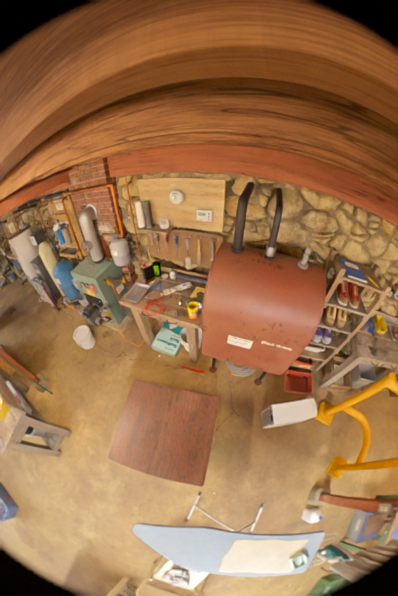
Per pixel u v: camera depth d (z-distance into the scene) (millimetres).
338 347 1480
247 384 1903
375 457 968
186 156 1120
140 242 1980
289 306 984
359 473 907
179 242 1695
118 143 380
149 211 1453
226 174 1203
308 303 956
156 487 1105
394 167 185
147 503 963
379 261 1108
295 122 236
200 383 1924
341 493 807
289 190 1102
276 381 1906
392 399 1428
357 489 761
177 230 1607
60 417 1467
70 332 2337
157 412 1340
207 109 272
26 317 2491
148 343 2187
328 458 1174
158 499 1011
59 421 1430
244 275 1056
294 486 1035
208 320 1198
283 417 1317
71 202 1697
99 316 2209
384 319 1352
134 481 1124
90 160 1161
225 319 1140
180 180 1246
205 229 1497
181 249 1746
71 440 1308
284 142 517
